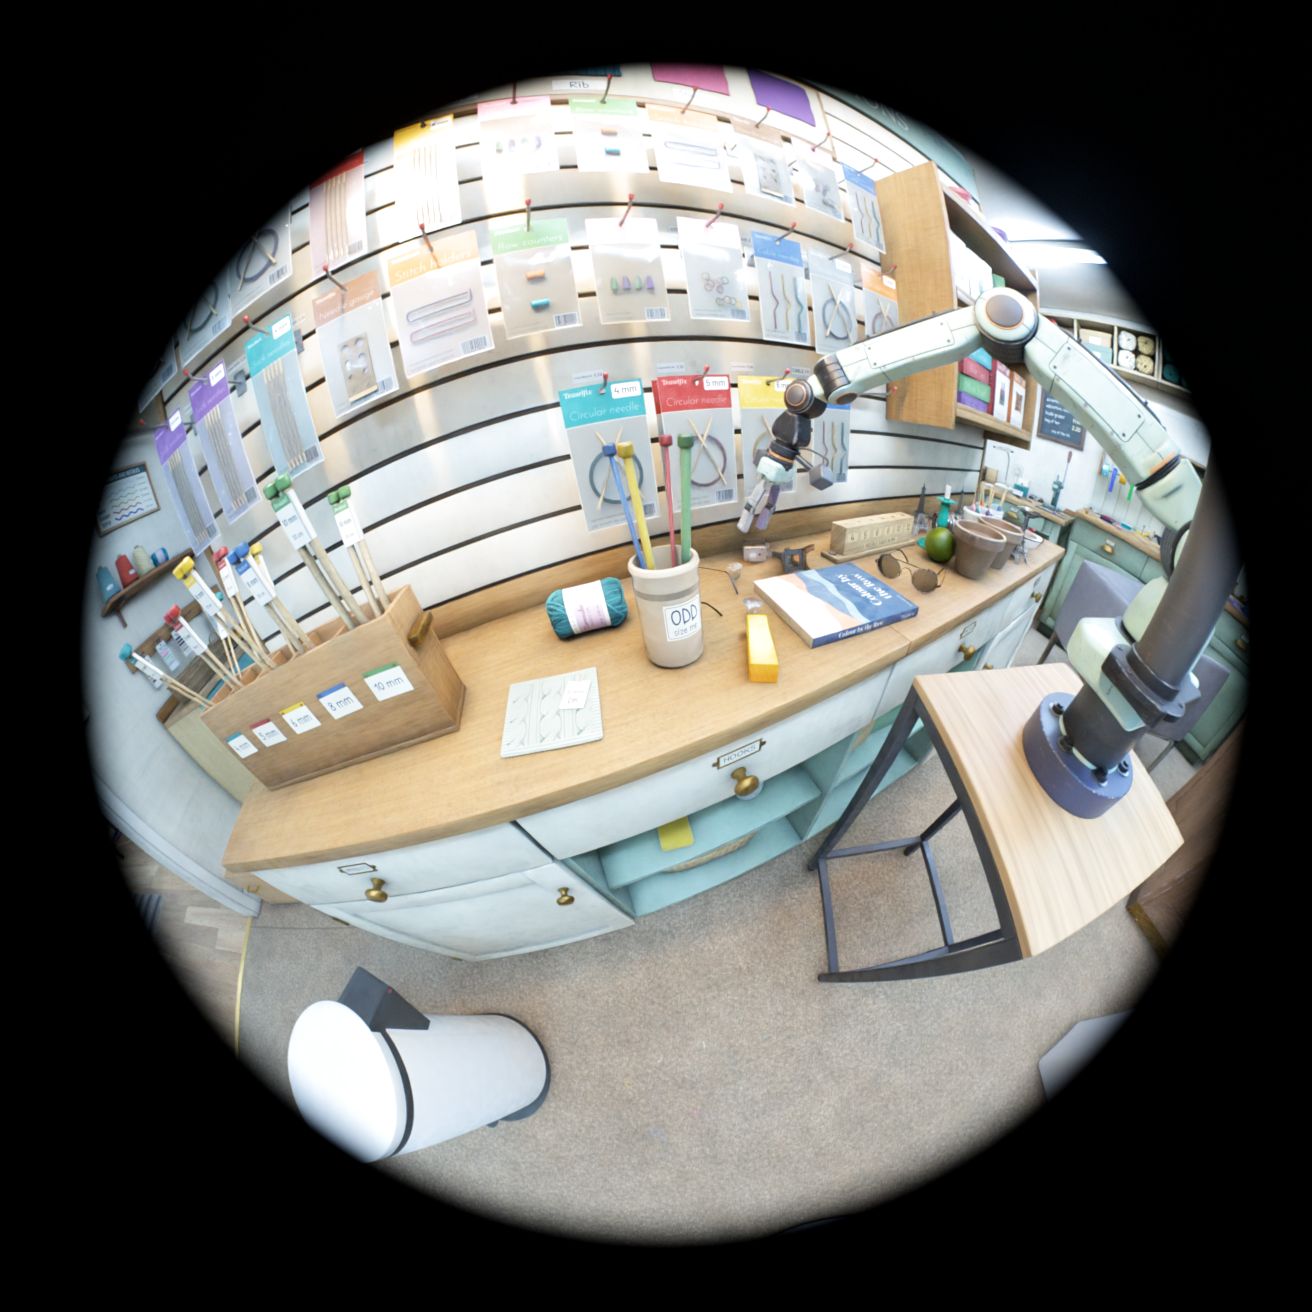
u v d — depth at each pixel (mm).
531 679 432
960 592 473
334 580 224
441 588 512
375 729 321
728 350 445
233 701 209
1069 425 977
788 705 351
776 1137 276
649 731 342
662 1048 529
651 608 362
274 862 210
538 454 458
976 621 503
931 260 262
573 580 599
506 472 461
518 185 171
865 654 387
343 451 321
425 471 401
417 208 121
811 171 177
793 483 557
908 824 916
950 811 646
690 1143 293
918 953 587
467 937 535
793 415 361
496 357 347
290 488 157
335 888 293
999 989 389
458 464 417
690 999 637
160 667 459
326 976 528
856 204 224
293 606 393
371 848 255
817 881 853
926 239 233
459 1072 262
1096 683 147
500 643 515
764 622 420
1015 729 292
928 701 365
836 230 305
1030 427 552
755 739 390
